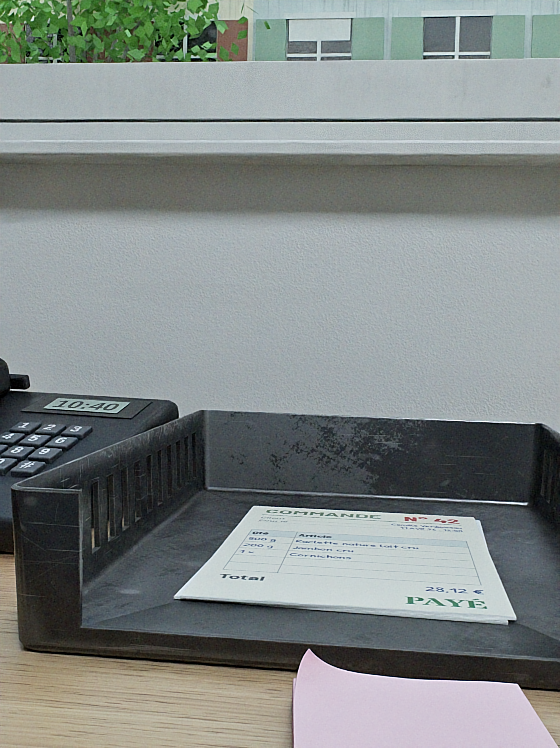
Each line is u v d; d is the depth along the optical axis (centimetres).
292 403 78.2
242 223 78.0
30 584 34.4
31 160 78.5
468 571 45.8
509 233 75.2
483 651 35.1
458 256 75.8
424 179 75.8
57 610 34.3
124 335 79.8
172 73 80.1
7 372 68.8
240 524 55.3
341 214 76.9
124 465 48.3
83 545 41.9
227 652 33.6
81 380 80.5
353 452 66.6
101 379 80.3
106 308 79.9
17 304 80.9
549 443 60.7
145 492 52.3
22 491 34.0
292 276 77.7
